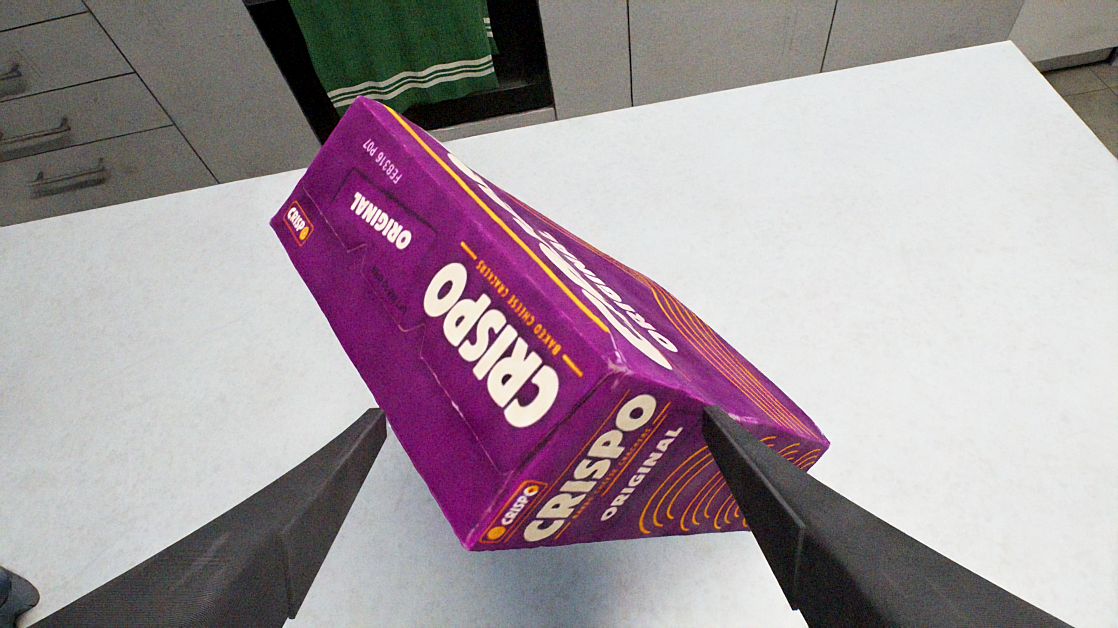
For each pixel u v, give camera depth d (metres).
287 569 0.114
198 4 1.330
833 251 0.579
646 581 0.446
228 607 0.094
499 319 0.172
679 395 0.178
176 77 1.451
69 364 0.614
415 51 1.407
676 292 0.575
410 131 0.225
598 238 0.620
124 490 0.533
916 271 0.557
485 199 0.201
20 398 0.599
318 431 0.542
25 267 0.697
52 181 1.570
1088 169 0.596
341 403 0.554
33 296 0.671
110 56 1.389
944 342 0.517
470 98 1.610
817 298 0.554
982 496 0.449
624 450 0.177
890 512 0.451
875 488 0.461
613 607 0.439
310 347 0.591
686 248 0.601
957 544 0.434
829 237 0.588
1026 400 0.483
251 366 0.587
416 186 0.206
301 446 0.536
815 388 0.509
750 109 0.695
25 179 1.604
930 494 0.454
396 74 1.451
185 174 1.666
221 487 0.524
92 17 1.317
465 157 0.707
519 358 0.165
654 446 0.188
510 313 0.171
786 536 0.121
